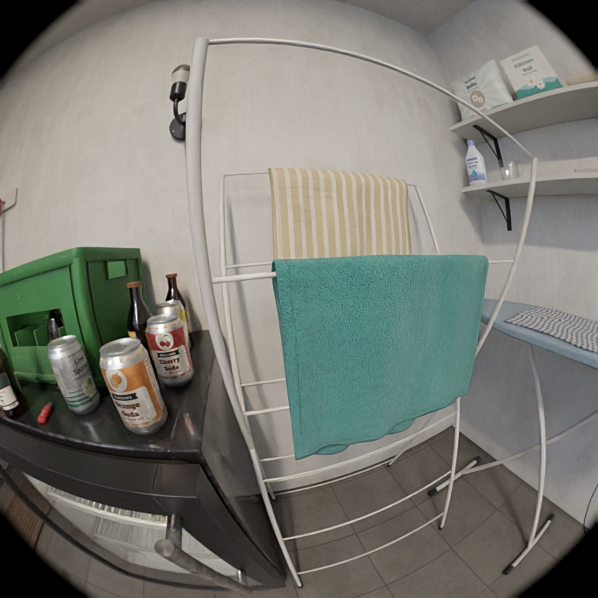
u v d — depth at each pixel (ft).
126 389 0.613
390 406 0.967
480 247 2.909
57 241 1.454
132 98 1.374
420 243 2.553
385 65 0.477
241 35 1.473
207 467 0.679
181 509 0.450
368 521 2.016
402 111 2.195
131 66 1.201
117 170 1.555
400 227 2.050
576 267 1.342
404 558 1.254
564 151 1.039
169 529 0.376
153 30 1.055
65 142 1.205
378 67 1.986
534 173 0.841
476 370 3.159
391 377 0.928
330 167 2.121
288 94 1.844
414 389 1.044
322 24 1.637
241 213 1.994
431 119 2.323
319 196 1.831
